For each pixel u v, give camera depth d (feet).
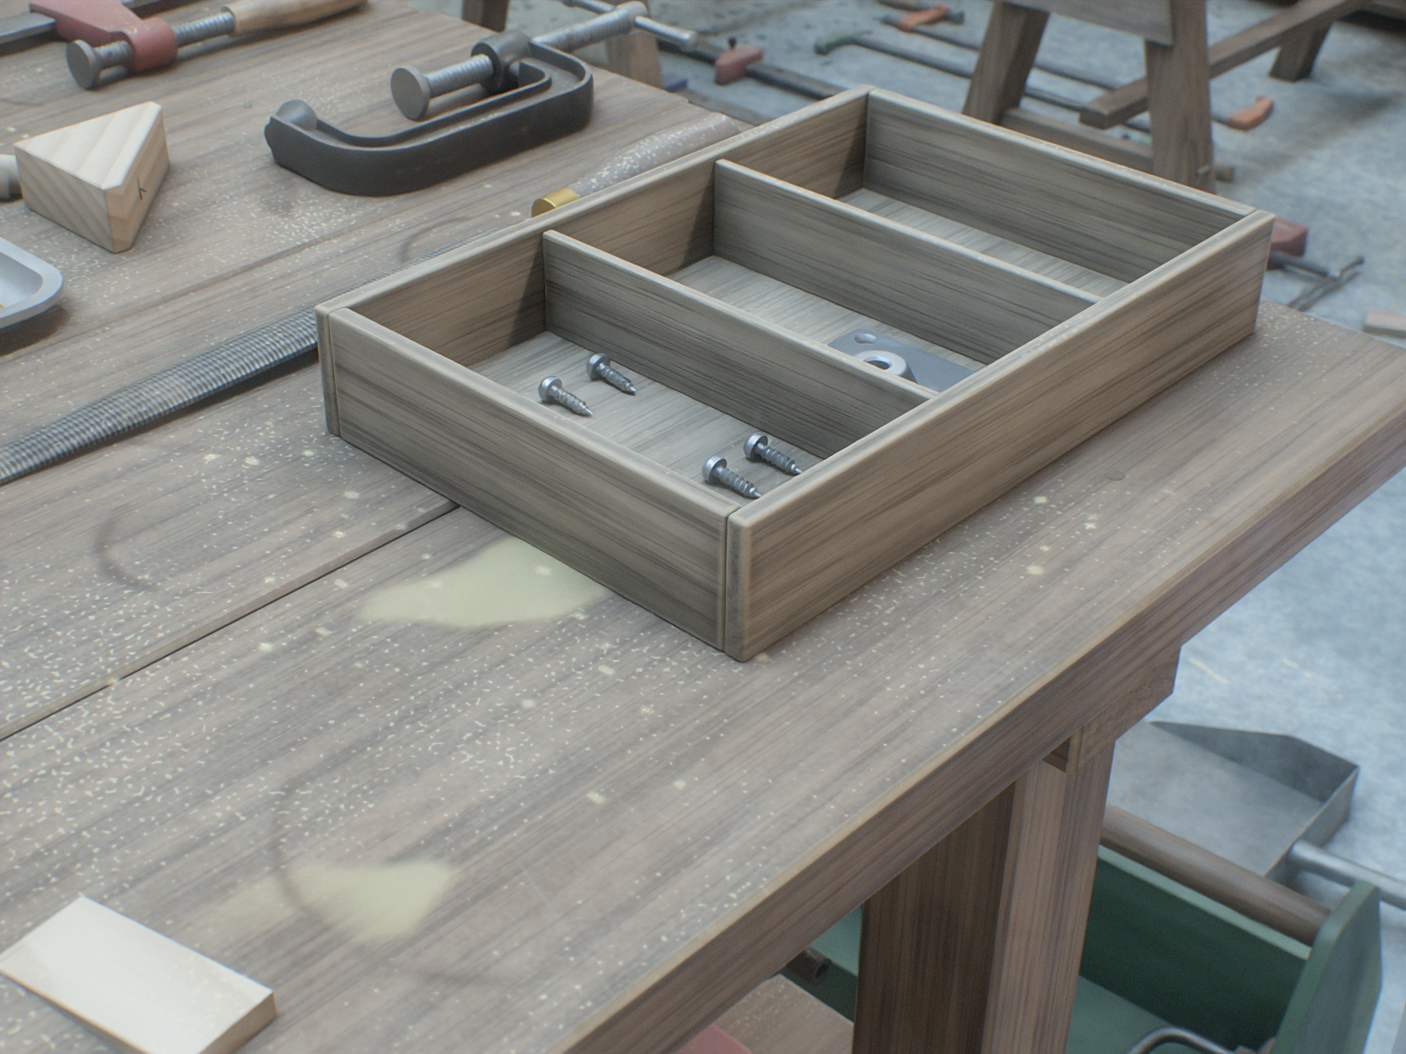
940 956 2.627
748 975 1.708
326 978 1.588
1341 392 2.404
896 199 2.835
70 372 2.434
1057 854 2.551
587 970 1.596
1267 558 2.238
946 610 2.018
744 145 2.639
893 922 2.668
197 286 2.642
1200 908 4.550
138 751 1.825
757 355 2.234
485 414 2.074
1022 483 2.225
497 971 1.595
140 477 2.229
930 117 2.732
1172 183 2.524
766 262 2.612
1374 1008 4.364
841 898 1.782
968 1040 2.657
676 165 2.567
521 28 10.868
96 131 2.831
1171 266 2.319
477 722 1.863
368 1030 1.542
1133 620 2.025
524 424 2.032
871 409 2.142
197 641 1.985
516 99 3.063
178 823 1.743
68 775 1.796
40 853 1.710
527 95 3.077
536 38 3.271
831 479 1.927
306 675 1.923
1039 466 2.239
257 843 1.721
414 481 2.224
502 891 1.672
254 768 1.806
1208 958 4.600
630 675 1.925
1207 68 7.372
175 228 2.789
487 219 2.819
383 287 2.266
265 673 1.925
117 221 2.698
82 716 1.868
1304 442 2.303
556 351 2.443
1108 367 2.270
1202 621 2.166
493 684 1.912
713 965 1.655
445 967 1.599
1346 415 2.357
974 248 2.698
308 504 2.182
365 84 3.267
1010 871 2.470
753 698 1.895
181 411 2.354
